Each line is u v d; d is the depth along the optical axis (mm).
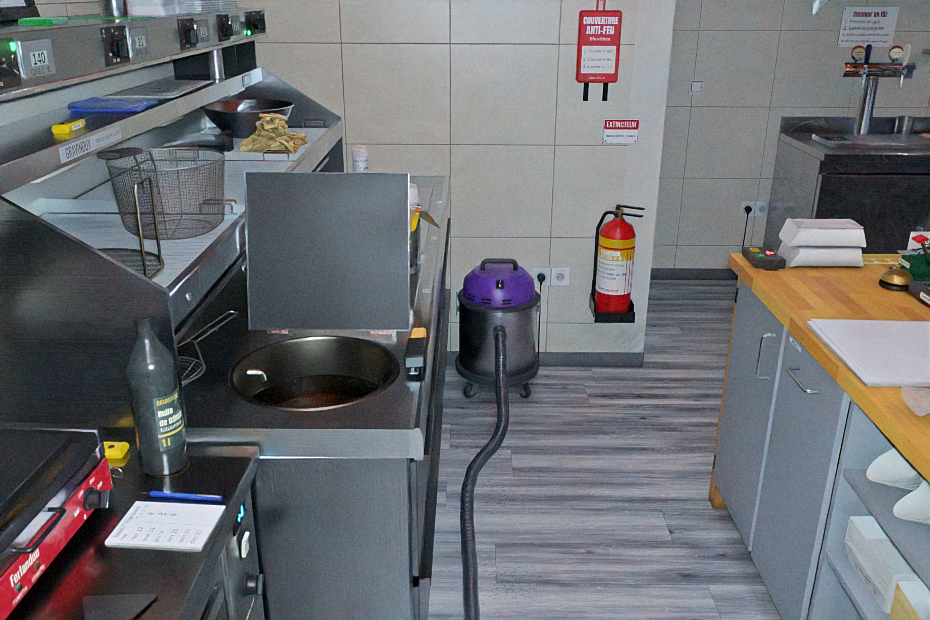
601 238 3487
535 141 3466
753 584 2445
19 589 1072
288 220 1862
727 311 4510
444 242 2713
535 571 2495
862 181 4106
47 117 1954
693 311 4508
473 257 3657
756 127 4658
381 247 1869
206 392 1626
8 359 1448
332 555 1596
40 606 1106
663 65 3348
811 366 1958
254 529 1552
